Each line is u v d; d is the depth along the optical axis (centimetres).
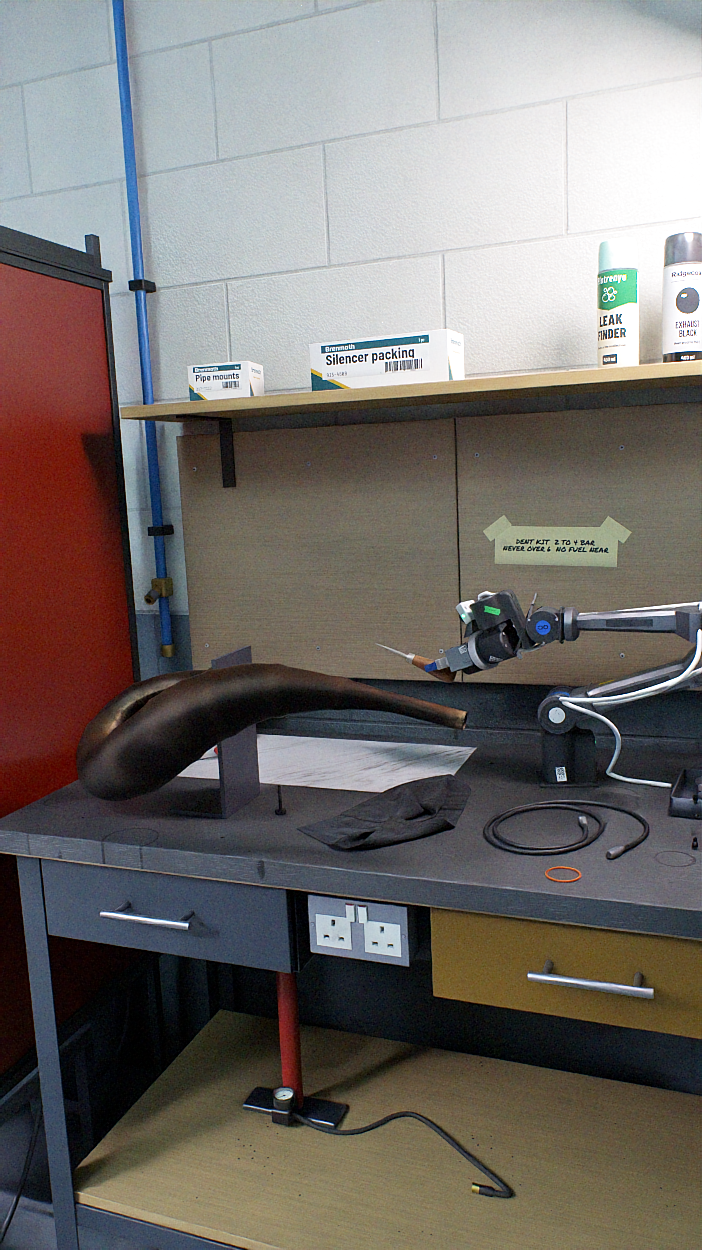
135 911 145.0
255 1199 159.3
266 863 133.2
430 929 132.7
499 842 135.8
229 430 192.7
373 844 135.2
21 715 170.4
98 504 190.7
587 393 170.7
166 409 176.0
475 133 170.4
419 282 178.2
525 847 132.6
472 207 172.7
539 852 130.5
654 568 168.0
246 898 137.4
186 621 208.1
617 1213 152.8
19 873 154.8
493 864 128.4
